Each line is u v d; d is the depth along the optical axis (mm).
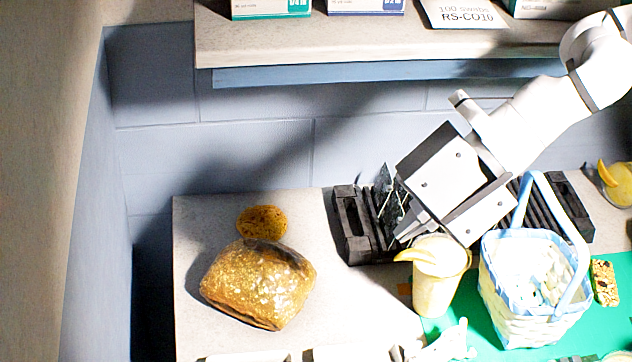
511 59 1018
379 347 1151
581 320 1215
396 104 1368
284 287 1166
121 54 1221
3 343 505
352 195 1389
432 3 1019
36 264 637
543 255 1240
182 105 1303
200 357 1139
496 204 870
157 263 1533
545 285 1230
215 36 956
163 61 1242
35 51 675
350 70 994
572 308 1080
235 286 1166
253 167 1412
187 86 1280
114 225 1224
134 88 1266
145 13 1181
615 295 1239
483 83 1365
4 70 558
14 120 587
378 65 995
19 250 580
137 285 1530
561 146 1491
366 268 1298
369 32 979
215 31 967
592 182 1502
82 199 917
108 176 1187
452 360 1149
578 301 1136
